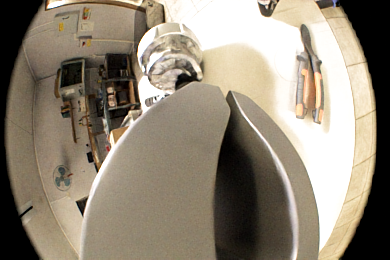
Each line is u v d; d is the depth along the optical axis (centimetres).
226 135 5.4
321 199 11.8
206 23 24.1
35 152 58.7
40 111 74.4
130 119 62.2
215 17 21.9
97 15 81.9
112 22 114.0
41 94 73.4
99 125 189.4
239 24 19.0
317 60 8.9
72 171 127.7
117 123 222.2
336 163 9.1
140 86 54.0
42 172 67.6
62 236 56.9
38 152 66.0
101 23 101.0
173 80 24.2
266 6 10.7
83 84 136.1
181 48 18.9
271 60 17.2
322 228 9.3
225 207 5.5
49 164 86.4
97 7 69.1
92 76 180.6
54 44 52.2
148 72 20.7
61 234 57.3
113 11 95.2
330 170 10.5
